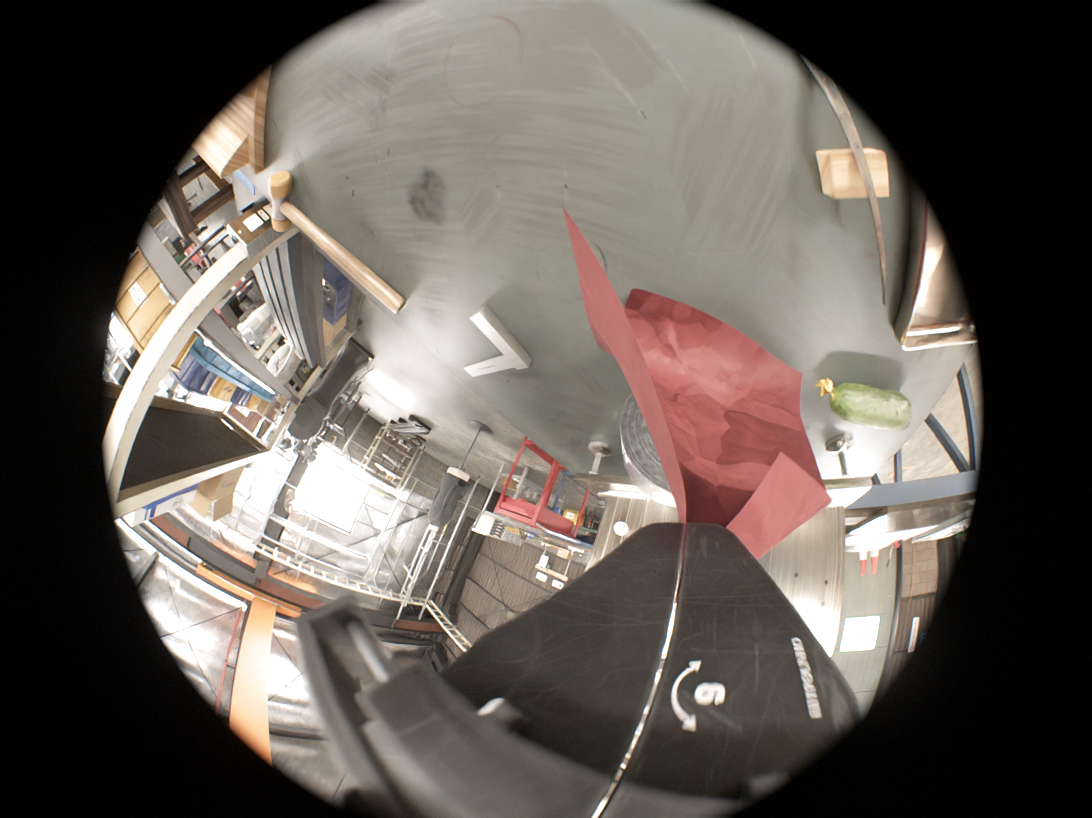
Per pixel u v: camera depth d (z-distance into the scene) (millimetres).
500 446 3000
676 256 153
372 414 5032
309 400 1434
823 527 175
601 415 403
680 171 96
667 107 61
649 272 176
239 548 2215
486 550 6979
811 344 141
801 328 137
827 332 121
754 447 126
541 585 5264
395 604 4976
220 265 129
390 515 4581
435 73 55
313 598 3014
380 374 2434
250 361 378
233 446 637
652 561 52
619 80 54
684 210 119
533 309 261
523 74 60
